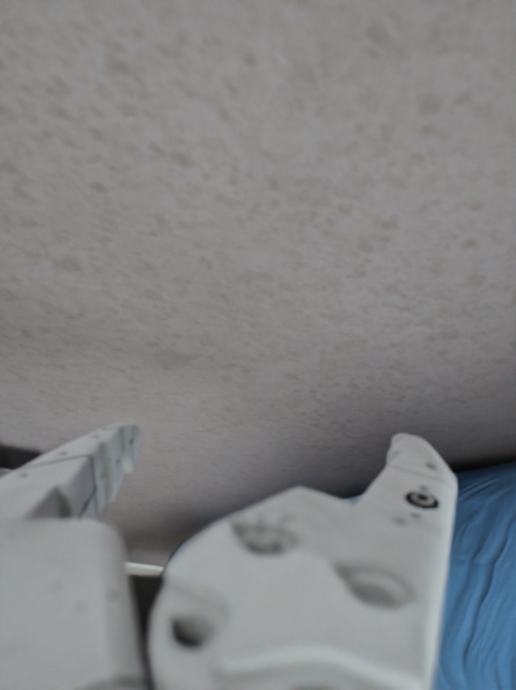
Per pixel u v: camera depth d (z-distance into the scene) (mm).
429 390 187
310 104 88
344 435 237
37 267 137
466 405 196
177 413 228
